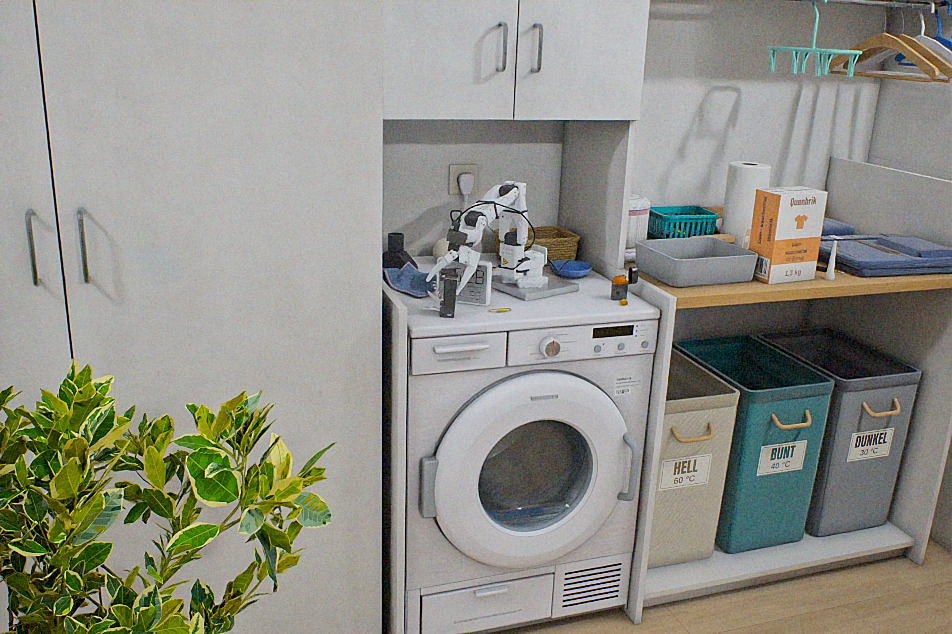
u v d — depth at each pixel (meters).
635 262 2.290
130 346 1.677
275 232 1.701
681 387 2.545
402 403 1.850
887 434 2.509
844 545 2.523
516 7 1.921
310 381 1.817
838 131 2.777
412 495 1.972
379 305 1.816
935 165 2.591
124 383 1.694
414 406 1.907
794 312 2.938
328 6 1.608
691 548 2.403
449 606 2.093
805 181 2.793
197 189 1.630
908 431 2.563
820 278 2.205
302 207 1.704
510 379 1.956
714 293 2.043
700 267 2.074
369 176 1.728
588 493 2.079
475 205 1.916
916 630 2.270
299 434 1.845
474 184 2.426
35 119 1.508
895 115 2.722
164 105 1.569
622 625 2.256
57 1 1.466
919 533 2.547
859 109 2.777
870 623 2.293
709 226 2.511
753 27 2.569
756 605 2.353
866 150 2.834
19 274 1.574
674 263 2.057
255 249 1.699
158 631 1.021
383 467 2.032
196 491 1.204
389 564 2.043
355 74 1.660
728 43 2.558
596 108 2.054
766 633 2.243
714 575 2.363
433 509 1.966
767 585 2.442
